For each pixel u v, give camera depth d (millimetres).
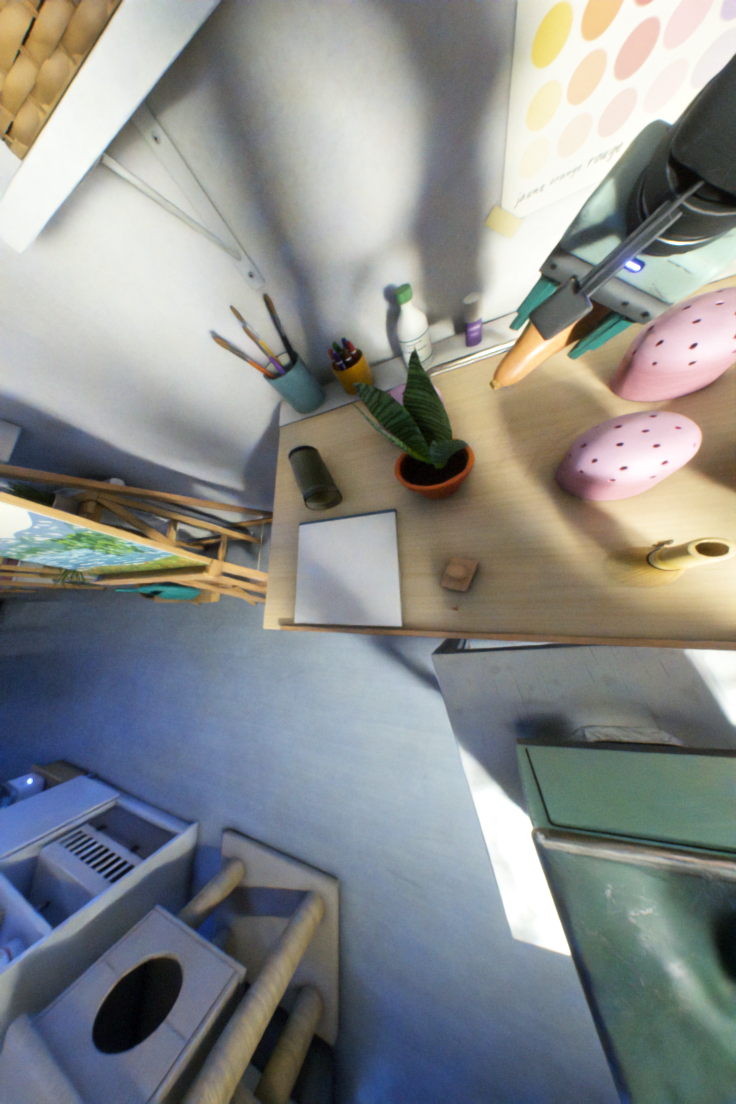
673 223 139
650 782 240
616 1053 160
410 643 1096
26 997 784
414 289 428
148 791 1453
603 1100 644
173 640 1681
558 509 351
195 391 633
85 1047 630
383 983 861
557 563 336
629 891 173
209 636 1564
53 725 1973
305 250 381
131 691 1719
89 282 419
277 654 1343
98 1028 761
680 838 185
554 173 312
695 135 115
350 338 507
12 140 201
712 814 200
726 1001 150
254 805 1189
